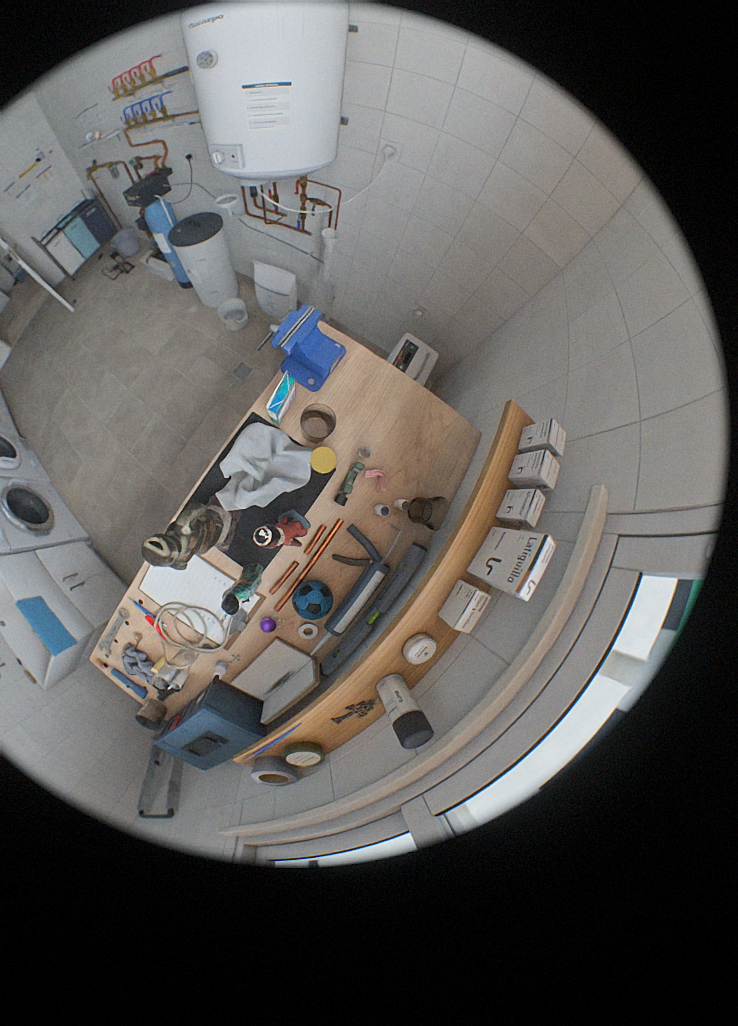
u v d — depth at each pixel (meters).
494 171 0.355
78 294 1.895
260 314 1.747
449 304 1.010
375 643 0.317
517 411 0.380
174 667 0.451
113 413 1.609
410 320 1.285
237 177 0.563
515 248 0.548
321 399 0.689
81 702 0.531
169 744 0.318
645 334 0.125
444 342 1.245
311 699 0.462
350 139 0.532
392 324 1.410
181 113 0.495
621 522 0.132
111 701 0.691
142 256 1.951
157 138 0.723
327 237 0.949
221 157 0.454
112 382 1.660
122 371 1.677
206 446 1.556
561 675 0.085
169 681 0.456
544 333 0.514
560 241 0.379
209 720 0.361
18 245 1.155
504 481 0.354
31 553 0.831
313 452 0.609
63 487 1.494
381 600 0.545
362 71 0.216
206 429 1.578
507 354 0.726
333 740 0.251
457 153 0.381
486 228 0.570
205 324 1.738
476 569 0.306
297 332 0.593
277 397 0.566
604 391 0.238
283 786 0.180
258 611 0.575
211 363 1.670
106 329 1.768
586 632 0.098
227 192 1.073
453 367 1.327
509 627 0.221
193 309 1.772
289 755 0.220
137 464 1.534
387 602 0.529
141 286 1.854
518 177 0.312
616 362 0.210
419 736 0.141
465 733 0.113
